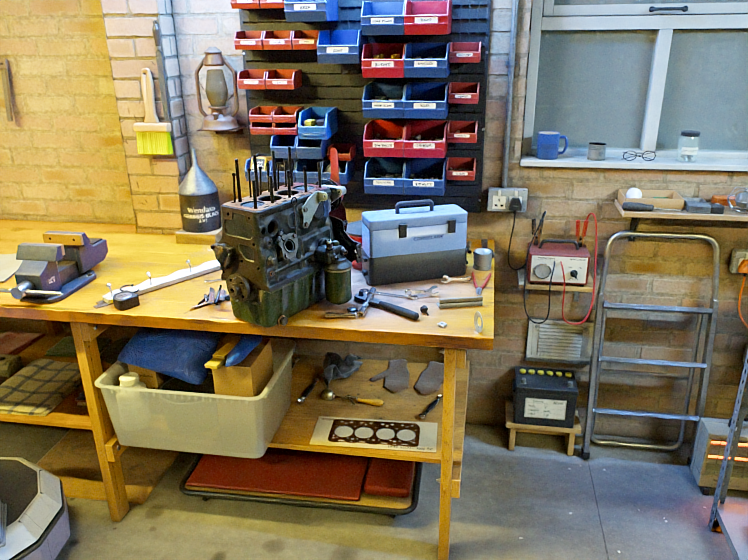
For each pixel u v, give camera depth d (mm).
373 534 2298
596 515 2373
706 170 2355
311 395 2488
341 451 2172
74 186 2817
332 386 2548
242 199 1832
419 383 2540
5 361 2643
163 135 2489
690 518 2353
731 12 2255
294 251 1819
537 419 2650
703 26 2273
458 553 2211
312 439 2221
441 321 1884
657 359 2657
